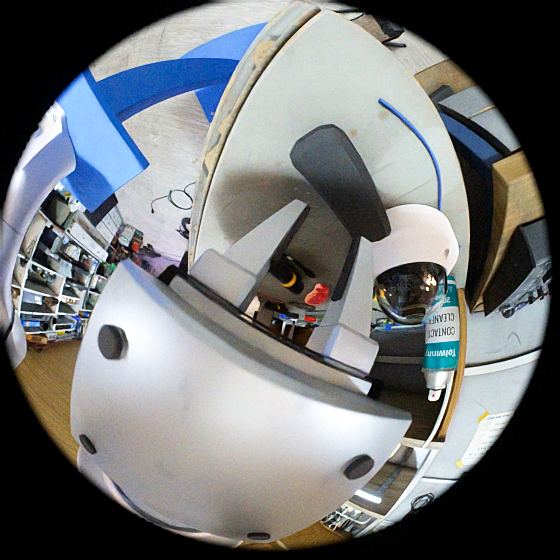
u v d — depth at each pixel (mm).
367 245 60
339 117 53
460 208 60
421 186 68
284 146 79
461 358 106
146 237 2194
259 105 55
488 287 106
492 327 136
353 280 50
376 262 112
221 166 100
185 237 1850
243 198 131
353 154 50
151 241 2315
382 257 104
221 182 116
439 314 128
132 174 116
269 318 606
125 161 96
